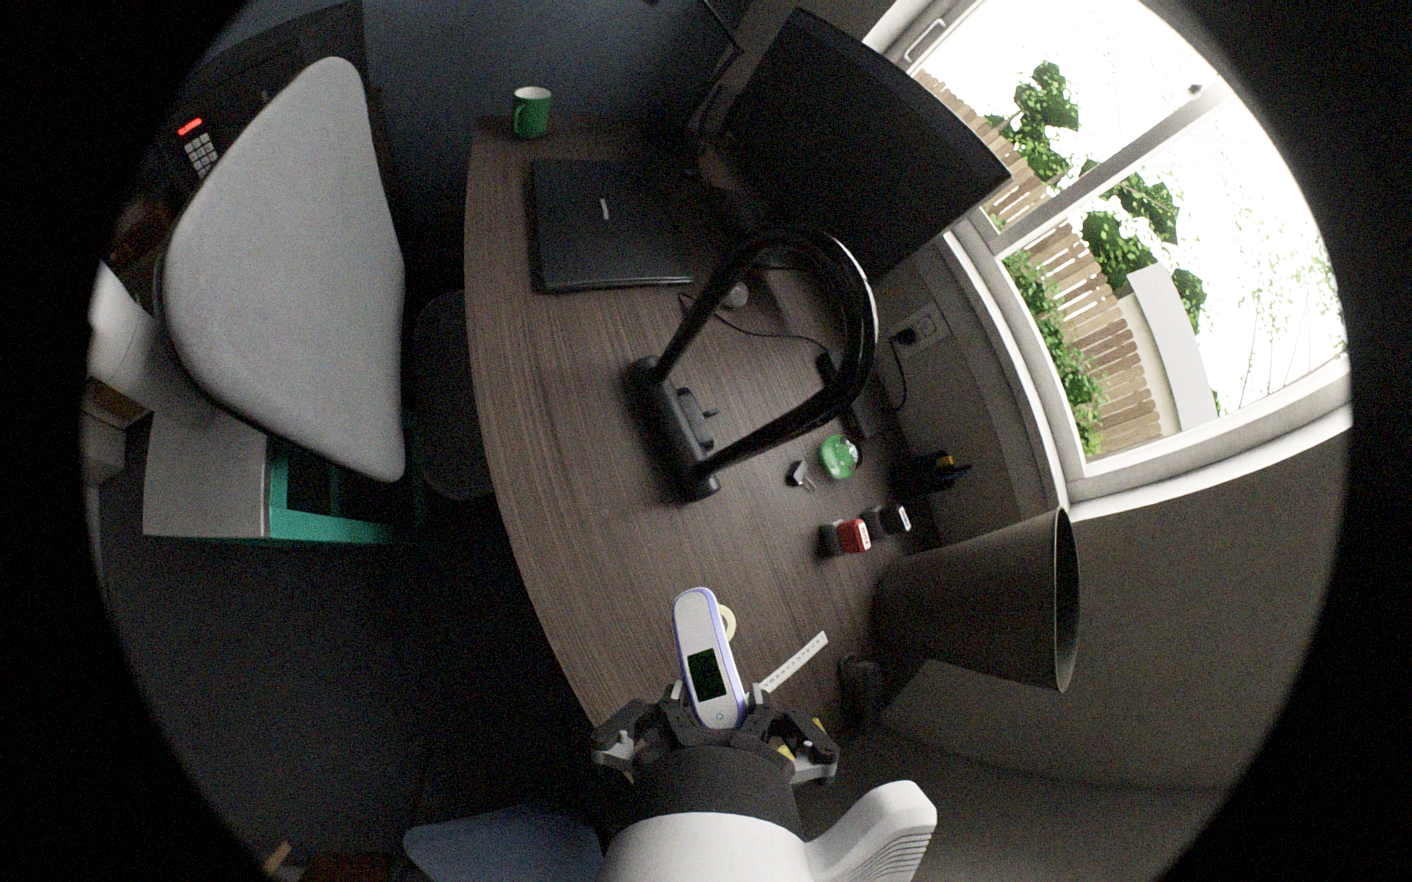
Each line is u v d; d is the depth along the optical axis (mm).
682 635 242
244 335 81
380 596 638
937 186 317
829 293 677
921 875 242
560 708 760
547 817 345
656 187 534
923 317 538
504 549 868
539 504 335
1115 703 225
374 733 447
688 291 511
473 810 480
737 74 669
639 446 404
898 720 758
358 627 565
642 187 519
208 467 115
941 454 535
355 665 512
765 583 417
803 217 520
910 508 585
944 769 531
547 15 393
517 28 393
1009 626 266
